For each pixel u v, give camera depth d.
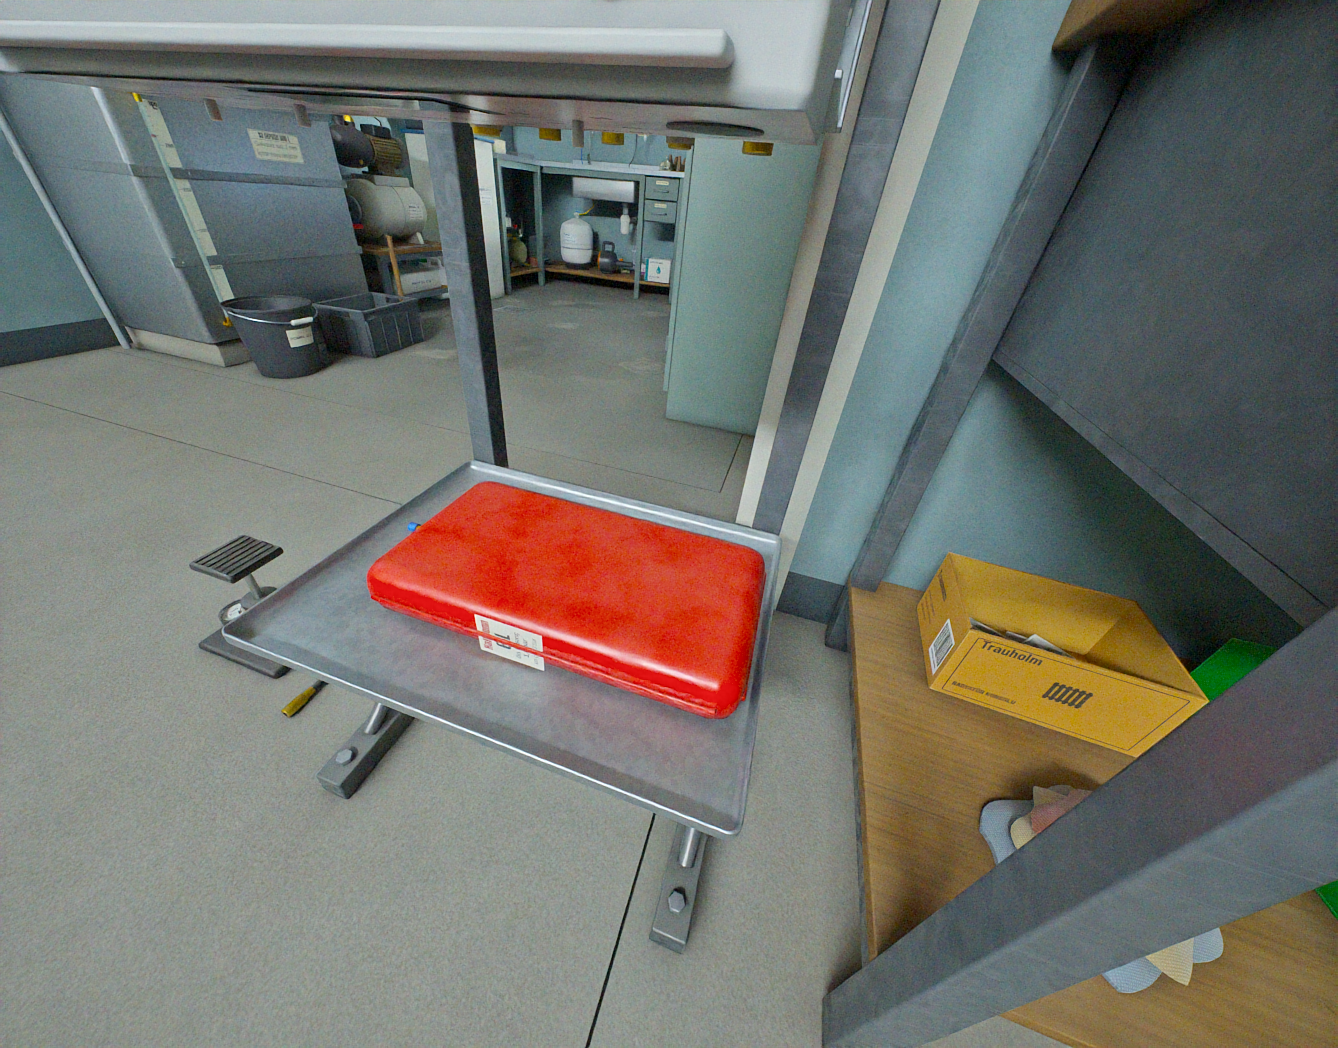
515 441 1.501
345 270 2.178
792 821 0.630
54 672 0.722
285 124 1.805
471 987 0.476
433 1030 0.450
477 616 0.429
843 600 0.830
